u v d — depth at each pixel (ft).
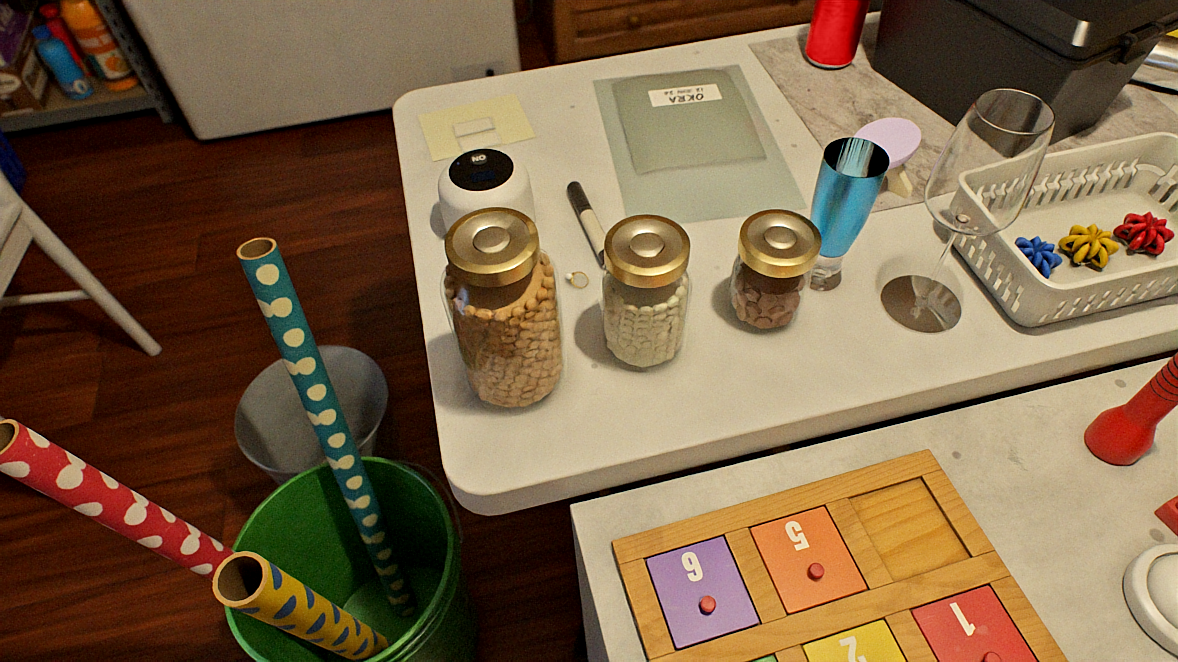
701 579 1.981
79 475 2.323
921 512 2.096
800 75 3.223
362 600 4.293
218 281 5.926
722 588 1.964
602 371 2.289
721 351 2.322
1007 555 2.025
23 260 6.142
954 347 2.303
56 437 5.060
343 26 6.375
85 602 4.348
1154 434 2.101
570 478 2.090
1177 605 1.837
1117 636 1.887
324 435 3.162
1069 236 2.466
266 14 6.145
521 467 2.092
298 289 5.844
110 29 6.699
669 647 1.876
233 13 6.076
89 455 4.964
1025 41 2.514
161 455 4.946
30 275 6.031
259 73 6.507
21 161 6.969
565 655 4.081
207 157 6.917
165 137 7.129
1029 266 2.173
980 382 2.268
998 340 2.315
